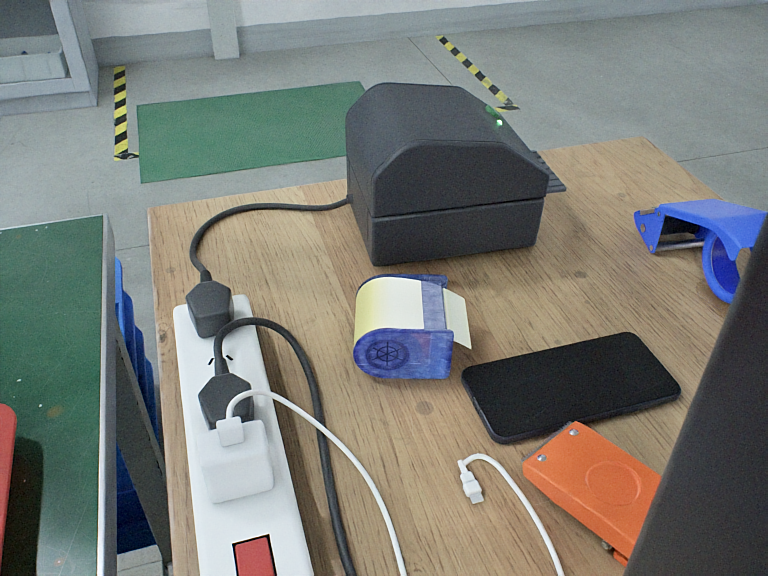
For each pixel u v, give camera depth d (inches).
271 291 24.25
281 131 96.68
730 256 21.69
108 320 23.39
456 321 21.02
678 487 6.42
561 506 17.12
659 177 30.89
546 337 22.65
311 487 18.06
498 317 23.38
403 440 19.29
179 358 19.90
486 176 23.52
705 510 6.11
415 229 24.29
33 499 17.64
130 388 31.32
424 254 25.13
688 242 26.33
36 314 23.11
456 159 22.78
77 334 22.40
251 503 16.16
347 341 22.35
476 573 16.30
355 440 19.27
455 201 23.90
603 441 17.98
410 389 20.78
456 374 21.29
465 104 25.17
